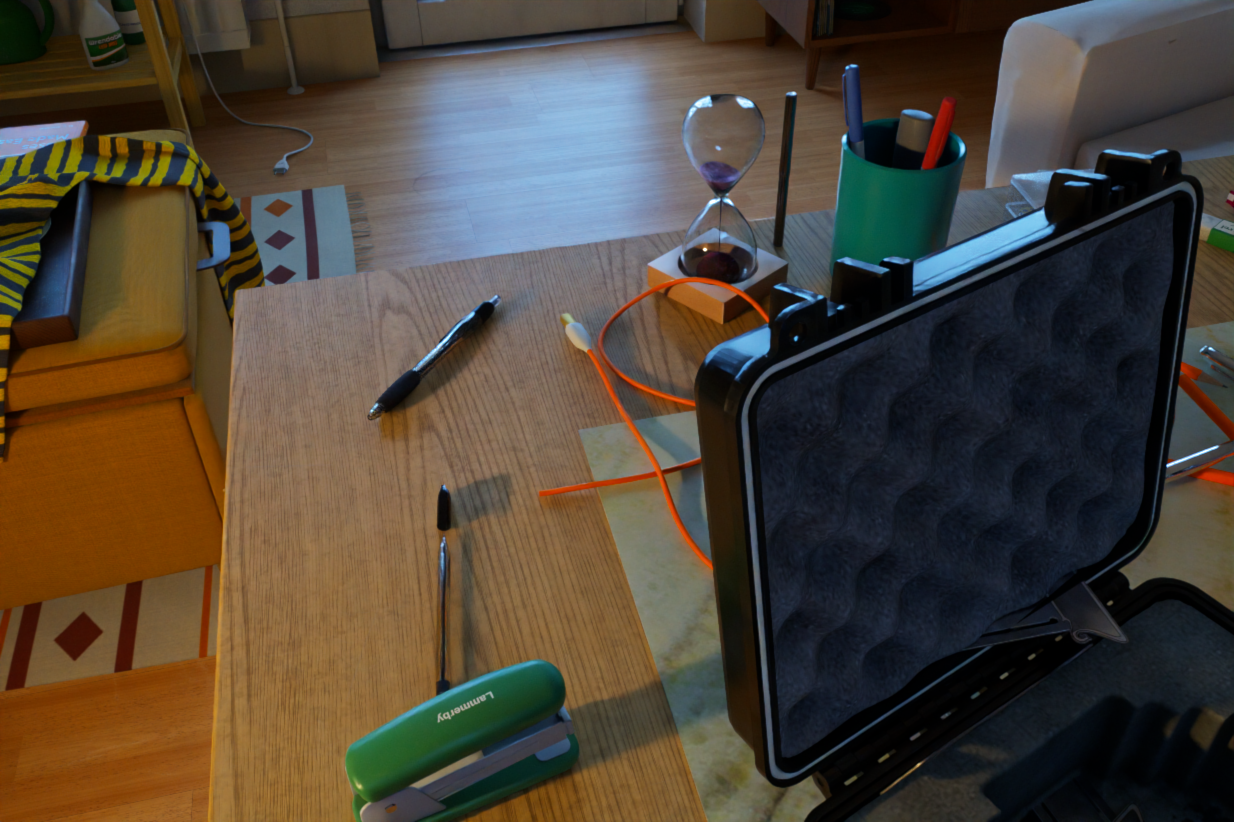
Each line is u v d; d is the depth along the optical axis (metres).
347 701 0.508
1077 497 0.440
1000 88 1.749
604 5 3.109
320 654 0.530
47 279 1.349
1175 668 0.435
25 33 2.386
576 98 2.809
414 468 0.632
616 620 0.544
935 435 0.382
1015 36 1.685
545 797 0.469
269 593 0.560
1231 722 0.425
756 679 0.355
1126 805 0.447
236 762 0.484
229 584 0.565
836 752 0.396
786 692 0.372
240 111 2.773
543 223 2.319
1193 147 1.599
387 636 0.538
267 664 0.525
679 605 0.548
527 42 3.094
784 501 0.333
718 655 0.524
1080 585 0.449
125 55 2.388
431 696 0.510
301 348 0.724
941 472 0.382
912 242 0.723
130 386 1.286
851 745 0.399
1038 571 0.442
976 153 2.545
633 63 2.982
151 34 2.290
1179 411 0.660
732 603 0.358
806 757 0.389
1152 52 1.649
